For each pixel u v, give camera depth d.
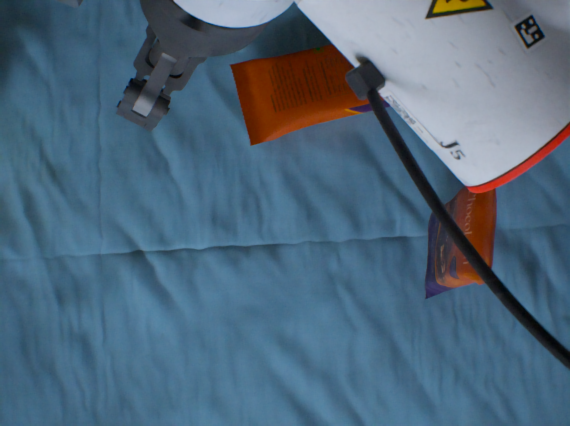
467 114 0.296
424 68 0.293
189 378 0.696
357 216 0.720
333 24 0.304
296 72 0.714
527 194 0.723
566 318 0.705
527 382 0.696
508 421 0.690
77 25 0.748
